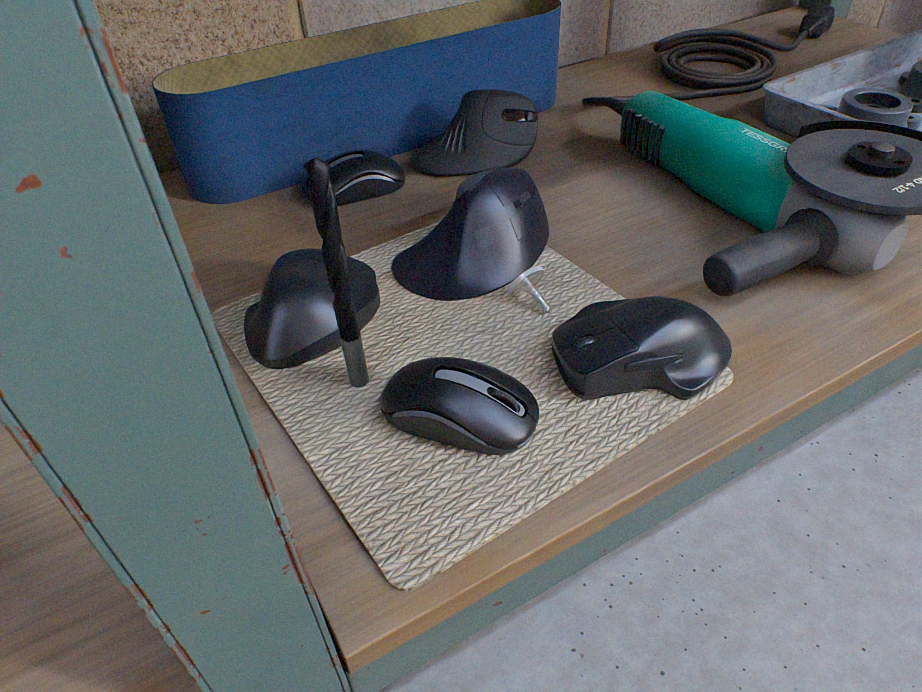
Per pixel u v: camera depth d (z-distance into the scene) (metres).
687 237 0.544
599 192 0.603
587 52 0.883
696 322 0.401
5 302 0.138
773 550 0.573
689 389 0.398
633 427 0.393
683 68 0.783
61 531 0.357
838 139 0.488
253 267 0.534
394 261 0.524
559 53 0.861
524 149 0.628
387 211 0.591
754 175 0.517
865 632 0.519
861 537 0.579
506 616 0.538
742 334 0.455
